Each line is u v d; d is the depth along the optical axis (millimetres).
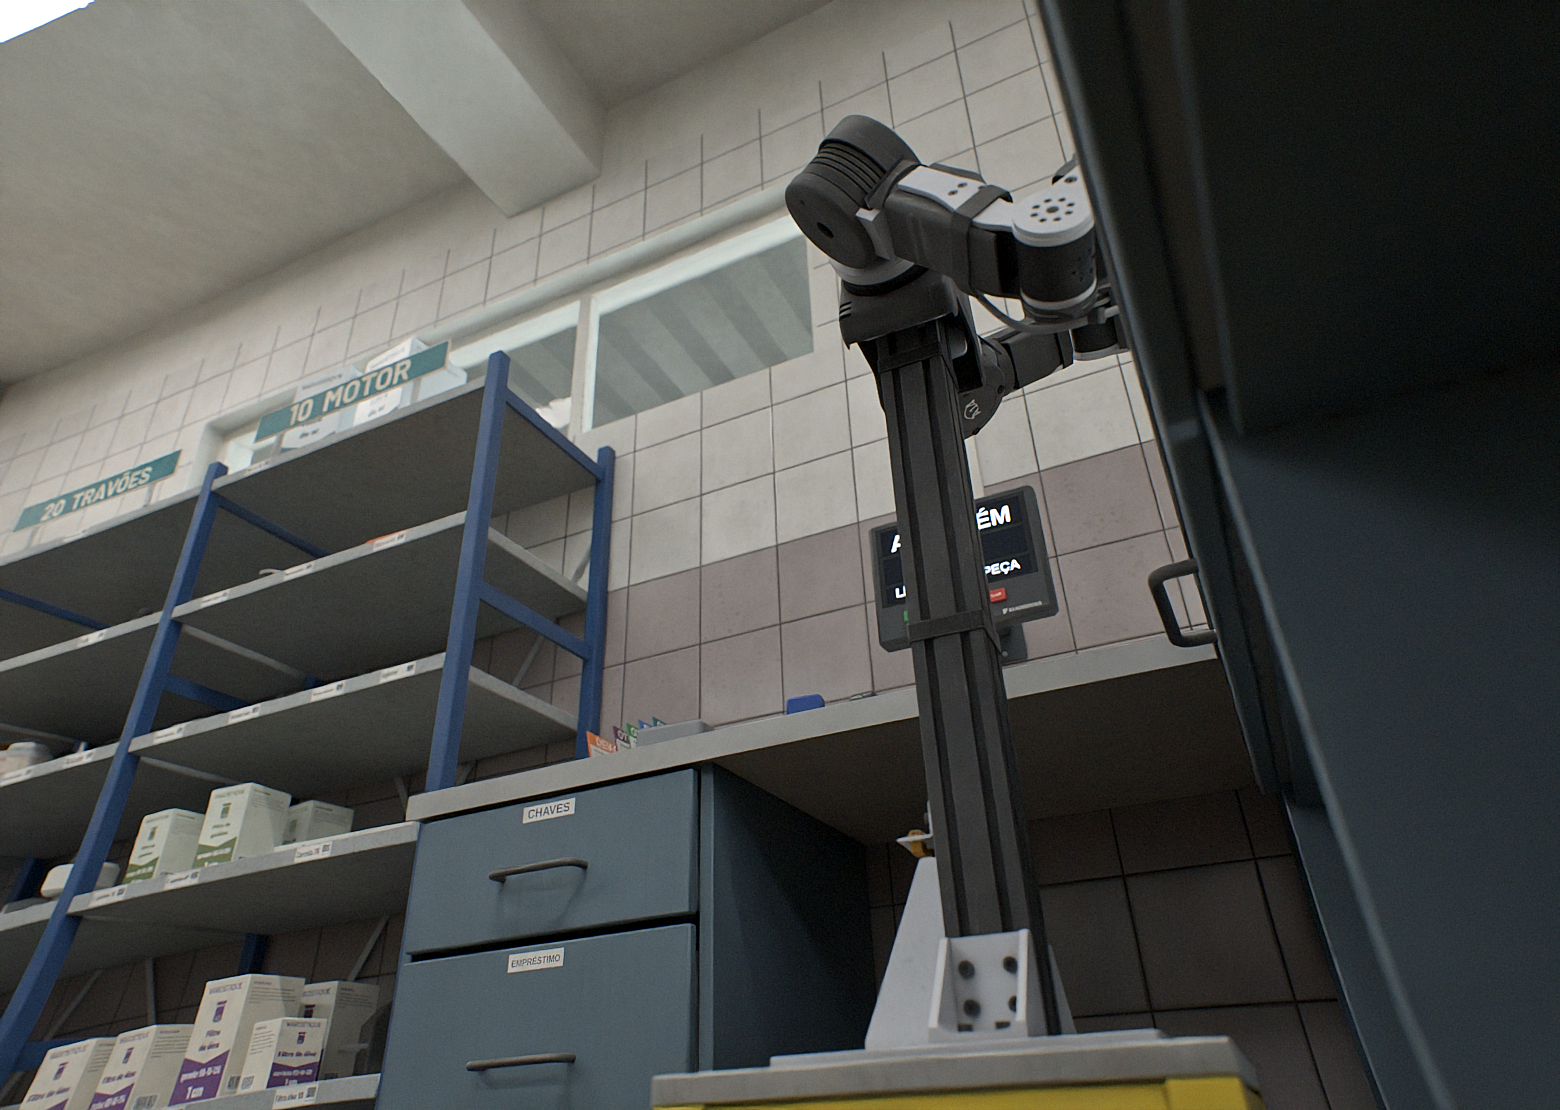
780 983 1402
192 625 2381
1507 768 351
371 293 3545
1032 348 1149
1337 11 277
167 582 2921
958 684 781
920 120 2679
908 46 2842
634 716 2209
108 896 1994
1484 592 378
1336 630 394
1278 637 404
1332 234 346
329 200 3670
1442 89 300
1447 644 375
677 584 2326
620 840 1371
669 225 2962
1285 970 1481
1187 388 441
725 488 2396
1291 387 418
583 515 2569
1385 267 360
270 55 3191
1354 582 399
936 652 801
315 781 2417
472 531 2015
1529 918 333
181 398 3807
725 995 1263
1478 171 327
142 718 2232
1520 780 349
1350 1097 1392
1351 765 371
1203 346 429
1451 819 351
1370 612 392
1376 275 364
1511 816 345
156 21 3111
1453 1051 327
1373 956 926
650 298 3872
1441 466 405
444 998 1382
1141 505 1906
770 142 2926
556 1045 1277
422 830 1560
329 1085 1572
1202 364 440
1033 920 700
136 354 4142
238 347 3795
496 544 2120
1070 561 1918
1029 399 2126
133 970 2532
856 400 2338
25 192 3634
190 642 2458
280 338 3686
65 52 3207
